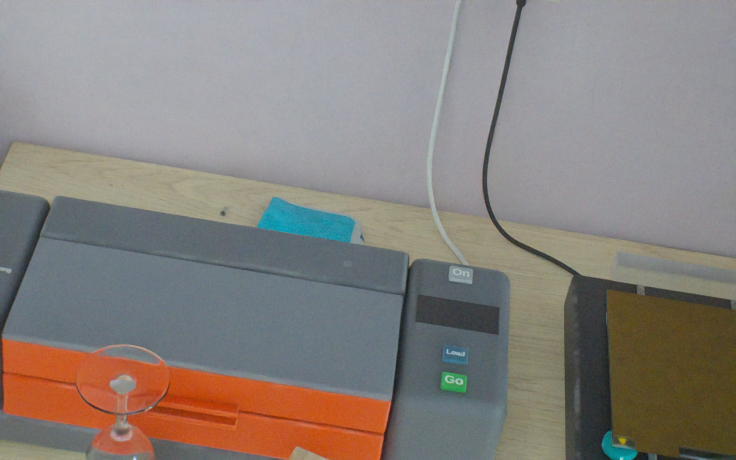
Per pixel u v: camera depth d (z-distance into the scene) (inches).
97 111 64.97
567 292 60.86
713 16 58.77
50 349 48.96
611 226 66.32
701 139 62.72
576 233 65.68
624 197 65.17
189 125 64.97
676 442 51.75
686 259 65.29
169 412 49.94
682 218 65.61
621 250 65.19
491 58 61.12
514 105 62.55
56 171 64.34
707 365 54.91
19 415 51.25
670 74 60.75
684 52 60.00
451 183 65.62
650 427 52.14
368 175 65.80
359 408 49.33
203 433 50.88
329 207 64.86
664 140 62.95
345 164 65.52
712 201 64.83
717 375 54.57
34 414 51.12
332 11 60.41
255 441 50.88
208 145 65.59
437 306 52.37
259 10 60.72
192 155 66.05
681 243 66.56
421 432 49.80
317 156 65.38
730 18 58.75
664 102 61.68
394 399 49.52
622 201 65.33
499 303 52.94
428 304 52.38
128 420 50.83
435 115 61.89
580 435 53.62
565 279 63.24
